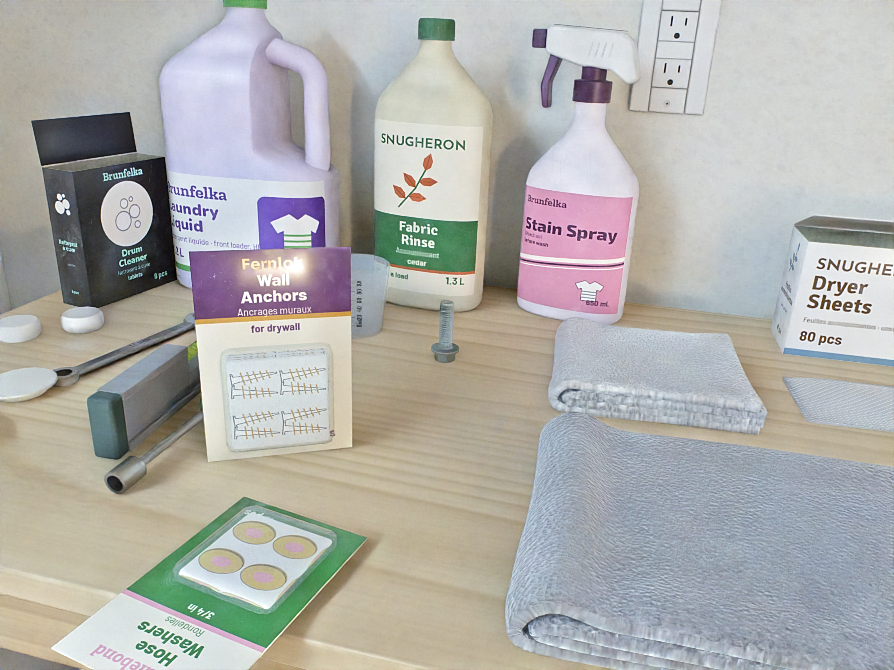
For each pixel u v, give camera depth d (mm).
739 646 307
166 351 514
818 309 647
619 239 679
